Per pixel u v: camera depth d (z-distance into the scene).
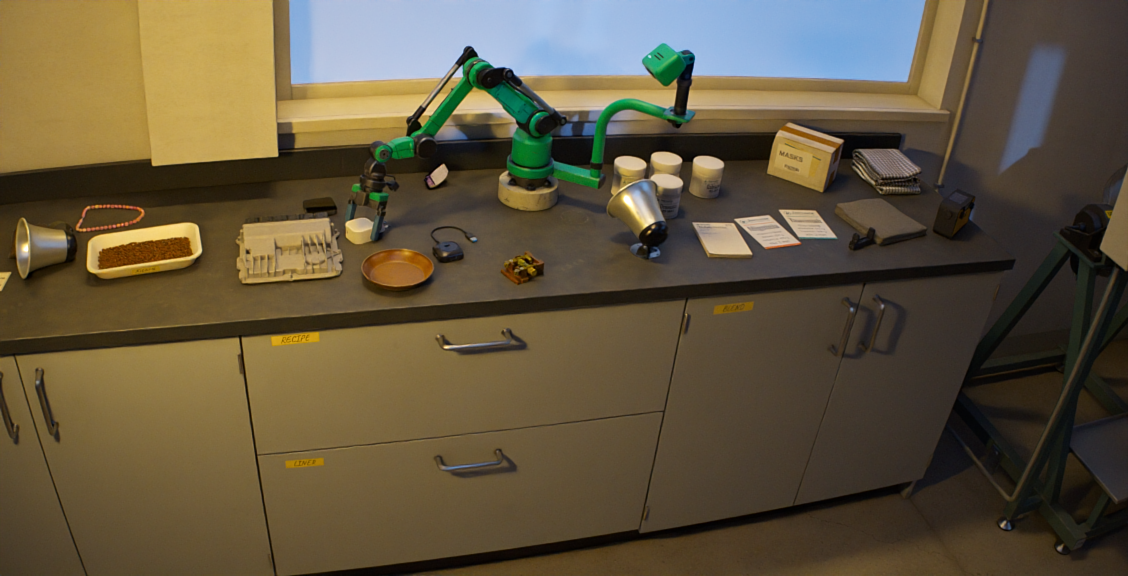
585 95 2.454
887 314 2.254
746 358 2.198
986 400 3.241
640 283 1.980
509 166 2.197
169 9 1.844
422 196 2.232
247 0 1.886
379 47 2.292
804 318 2.179
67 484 1.869
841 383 2.346
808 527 2.651
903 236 2.260
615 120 2.407
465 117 2.290
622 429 2.214
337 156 2.254
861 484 2.622
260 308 1.784
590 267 2.018
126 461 1.879
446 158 2.339
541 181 2.213
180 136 2.009
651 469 2.323
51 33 1.892
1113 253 2.093
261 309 1.782
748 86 2.617
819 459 2.495
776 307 2.134
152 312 1.739
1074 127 2.897
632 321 2.039
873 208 2.351
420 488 2.146
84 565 2.009
